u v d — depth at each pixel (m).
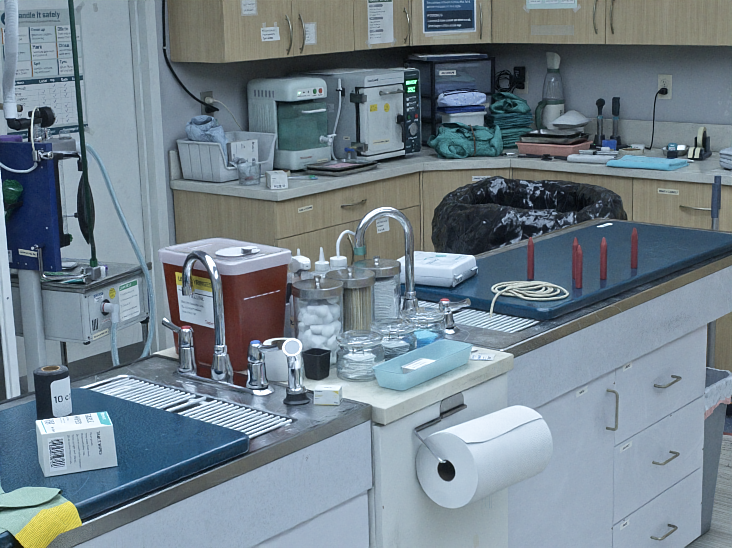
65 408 2.403
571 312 3.207
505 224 4.425
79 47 5.213
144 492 2.134
